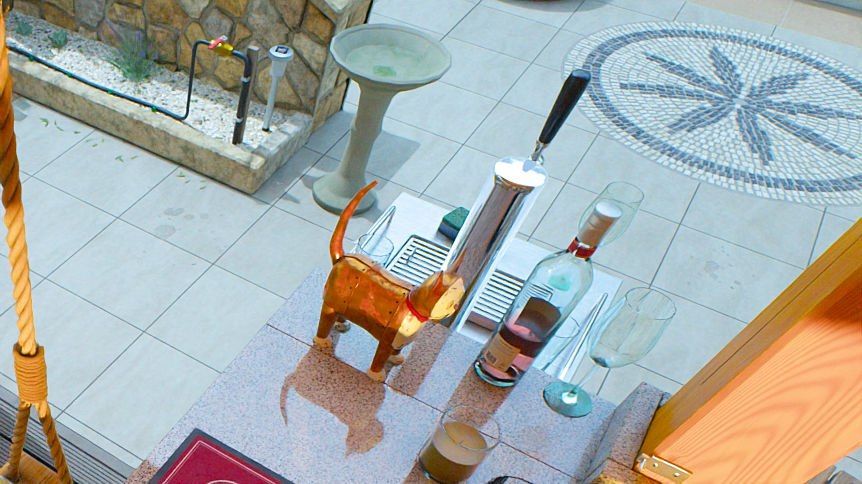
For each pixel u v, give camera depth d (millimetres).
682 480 926
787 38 3691
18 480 1393
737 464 873
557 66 3513
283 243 2747
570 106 1046
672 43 3651
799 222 2845
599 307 1327
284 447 1054
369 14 2931
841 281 702
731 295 2605
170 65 3254
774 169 3039
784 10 3866
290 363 1148
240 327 2492
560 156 3086
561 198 2920
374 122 2602
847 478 1369
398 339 1056
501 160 1058
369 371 1130
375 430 1073
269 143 2894
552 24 3756
